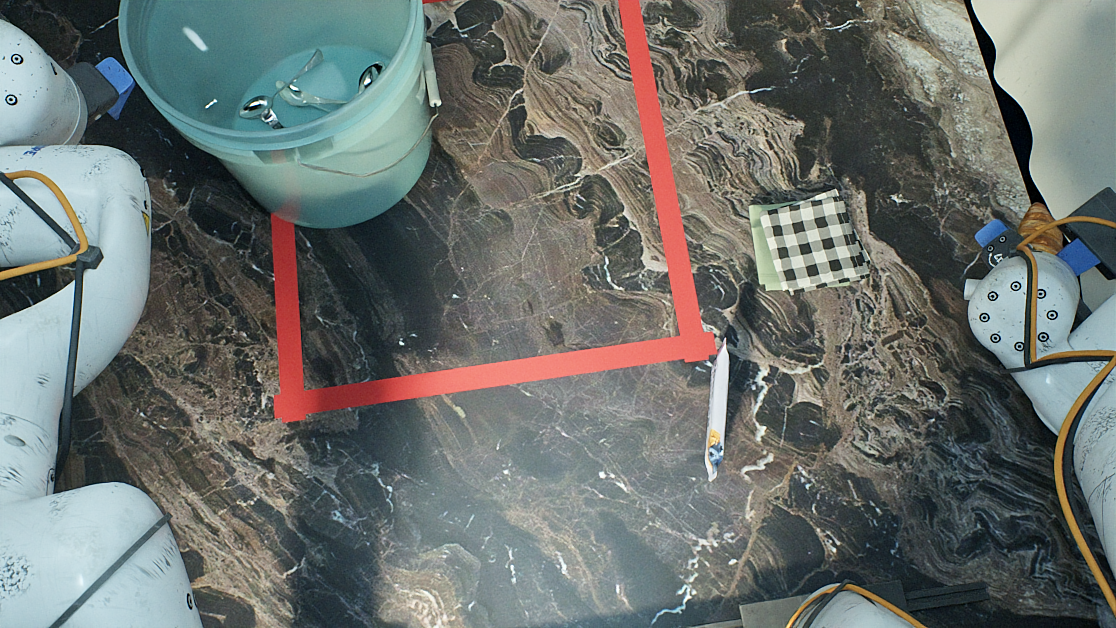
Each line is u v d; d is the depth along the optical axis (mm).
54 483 525
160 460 1109
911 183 1205
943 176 1207
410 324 1157
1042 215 980
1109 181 1069
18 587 407
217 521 1086
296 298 1169
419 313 1161
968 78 1251
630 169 1217
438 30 1287
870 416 1112
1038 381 727
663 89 1253
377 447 1110
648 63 1265
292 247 1190
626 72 1262
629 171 1216
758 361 1135
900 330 1145
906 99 1243
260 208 1208
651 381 1130
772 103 1244
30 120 572
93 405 1131
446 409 1123
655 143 1228
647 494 1088
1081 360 655
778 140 1227
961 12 1283
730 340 1144
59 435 1121
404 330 1154
